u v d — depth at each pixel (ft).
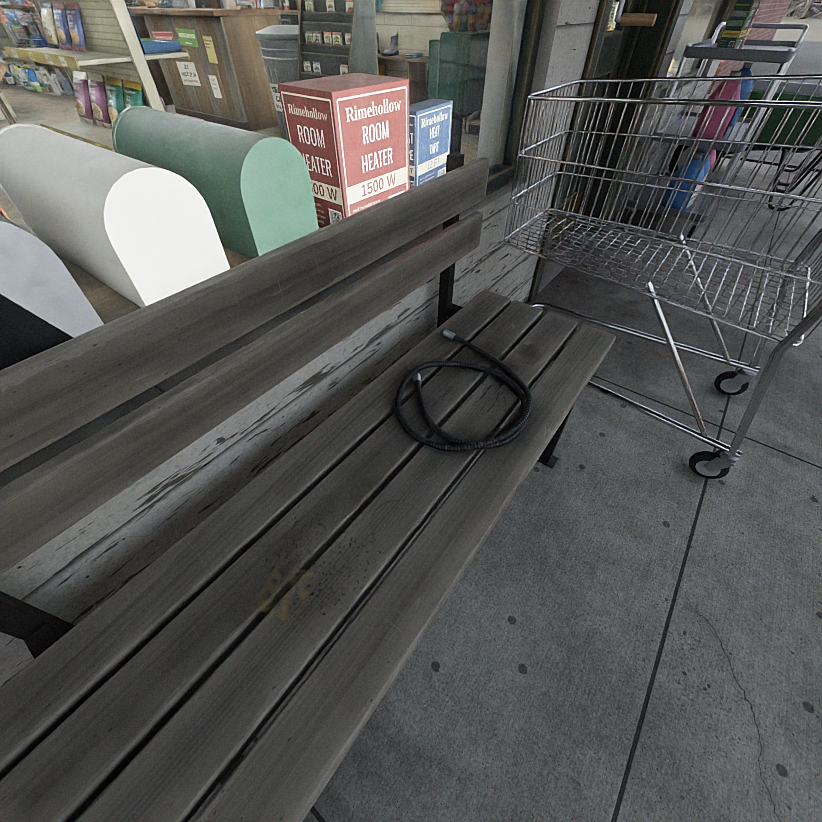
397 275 2.708
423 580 1.865
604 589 3.239
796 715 2.673
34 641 1.770
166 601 1.797
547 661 2.886
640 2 5.887
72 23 6.194
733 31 5.964
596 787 2.426
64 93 19.827
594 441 4.323
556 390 2.772
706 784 2.436
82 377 1.428
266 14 13.017
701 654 2.920
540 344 3.141
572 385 2.809
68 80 19.847
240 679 1.592
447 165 2.886
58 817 1.323
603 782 2.441
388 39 15.514
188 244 2.220
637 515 3.705
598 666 2.866
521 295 5.950
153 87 6.281
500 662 2.881
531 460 2.351
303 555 1.947
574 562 3.394
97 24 6.064
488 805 2.370
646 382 4.992
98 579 2.175
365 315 2.616
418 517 2.091
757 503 3.797
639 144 7.742
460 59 4.306
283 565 1.912
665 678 2.816
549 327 3.304
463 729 2.616
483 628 3.036
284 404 2.769
